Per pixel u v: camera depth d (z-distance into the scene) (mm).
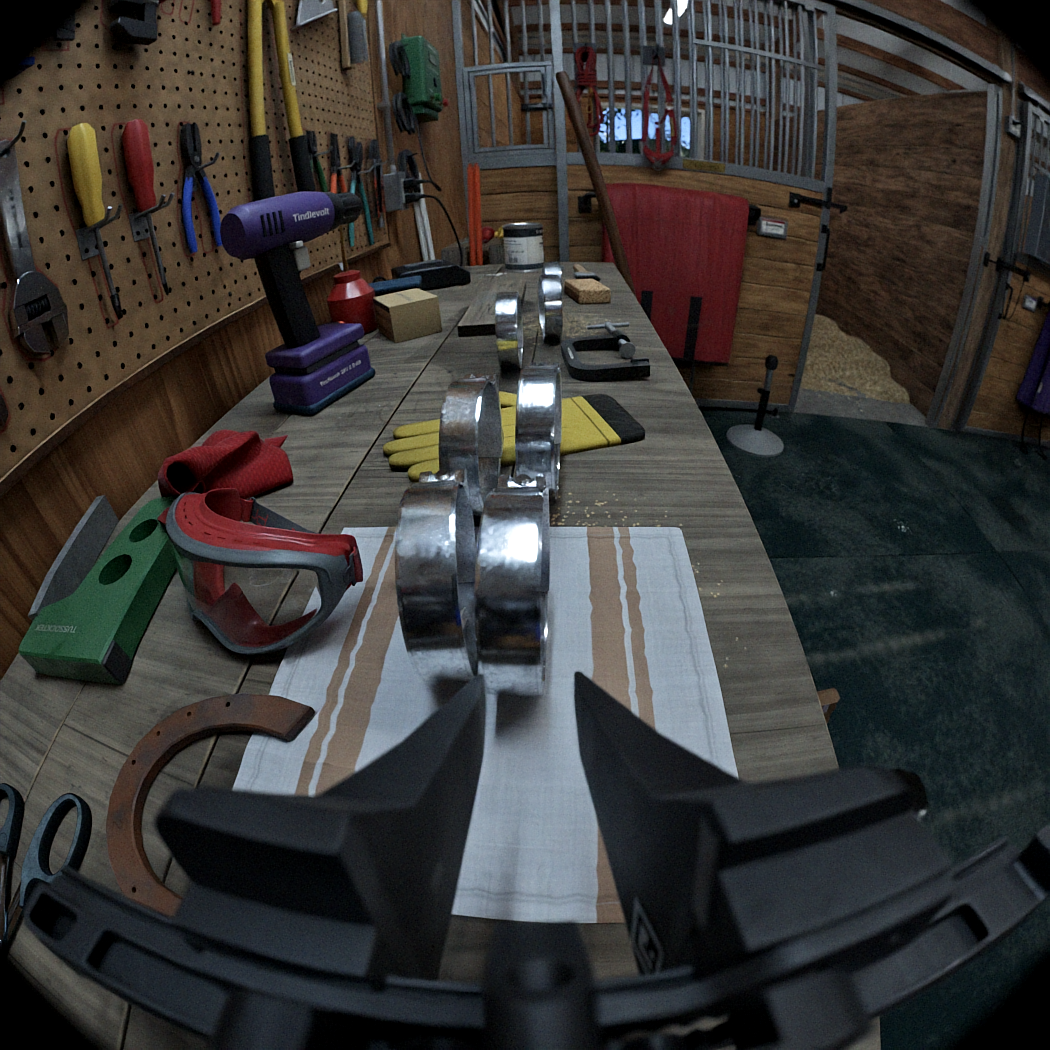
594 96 1436
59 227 221
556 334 615
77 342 279
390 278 1112
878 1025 75
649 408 463
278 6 345
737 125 1511
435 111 1118
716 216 1613
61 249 232
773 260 1853
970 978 379
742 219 1615
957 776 805
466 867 159
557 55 1344
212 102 349
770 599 263
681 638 246
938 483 1835
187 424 478
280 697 213
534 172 1768
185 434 476
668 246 1714
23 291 198
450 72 1380
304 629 234
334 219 441
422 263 985
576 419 435
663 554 298
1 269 176
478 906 145
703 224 1635
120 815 149
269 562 213
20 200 163
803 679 218
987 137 1132
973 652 1091
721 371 2254
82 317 278
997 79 849
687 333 1911
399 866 54
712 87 1368
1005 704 914
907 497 1757
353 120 715
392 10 765
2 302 187
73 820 144
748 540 305
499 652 172
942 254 1928
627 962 124
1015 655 1034
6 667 220
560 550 306
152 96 258
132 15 169
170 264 379
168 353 402
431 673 191
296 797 53
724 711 208
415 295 690
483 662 174
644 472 374
